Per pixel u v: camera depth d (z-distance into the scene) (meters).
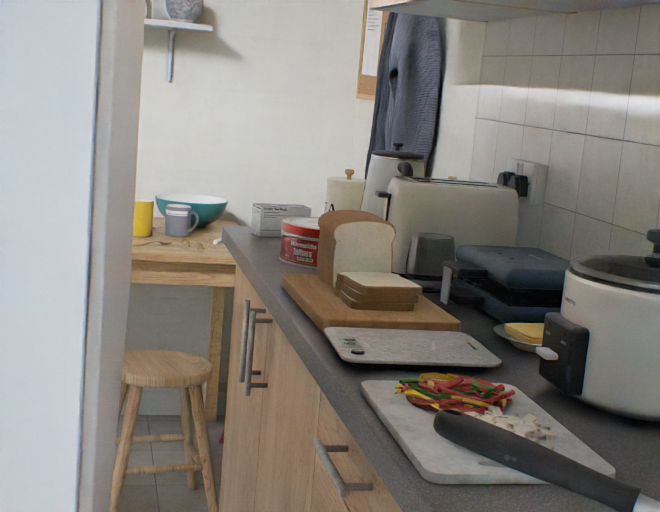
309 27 3.723
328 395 1.317
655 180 1.742
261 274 1.917
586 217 1.980
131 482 3.198
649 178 1.761
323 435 1.512
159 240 3.214
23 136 0.393
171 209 3.291
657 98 1.747
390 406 1.160
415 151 2.866
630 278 1.183
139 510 3.003
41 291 0.404
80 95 0.394
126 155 0.773
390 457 1.039
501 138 2.415
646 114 1.780
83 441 0.425
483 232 1.970
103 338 0.457
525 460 0.739
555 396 1.298
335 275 1.707
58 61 0.390
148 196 3.698
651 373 1.176
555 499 0.962
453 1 2.045
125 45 0.564
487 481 0.982
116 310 0.715
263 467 2.002
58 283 0.405
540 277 1.633
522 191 2.165
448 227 1.954
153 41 3.603
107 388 0.579
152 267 3.027
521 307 1.640
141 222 3.232
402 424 1.101
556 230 2.106
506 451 0.744
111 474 0.886
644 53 1.796
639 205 1.789
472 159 2.596
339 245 1.699
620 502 0.718
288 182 3.810
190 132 3.692
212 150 3.722
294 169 3.806
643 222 1.774
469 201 1.956
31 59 0.388
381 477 1.067
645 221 1.767
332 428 1.459
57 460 0.418
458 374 1.238
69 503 0.422
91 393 0.422
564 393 1.225
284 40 3.710
